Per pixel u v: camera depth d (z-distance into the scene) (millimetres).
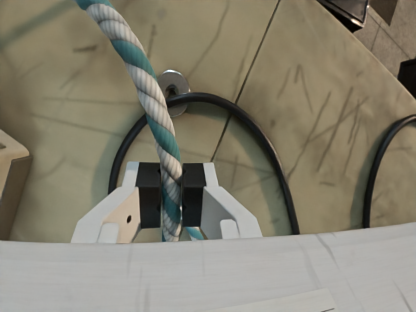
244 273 58
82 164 189
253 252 63
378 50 1223
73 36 180
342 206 226
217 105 195
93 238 69
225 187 207
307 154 216
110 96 188
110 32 86
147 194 93
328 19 210
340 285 58
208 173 102
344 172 223
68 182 188
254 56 203
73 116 185
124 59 88
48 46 178
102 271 53
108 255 57
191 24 193
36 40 176
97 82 186
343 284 58
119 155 186
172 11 190
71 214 190
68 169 187
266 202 214
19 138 179
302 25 206
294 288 56
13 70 175
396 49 1240
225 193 93
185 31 193
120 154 186
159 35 190
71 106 184
